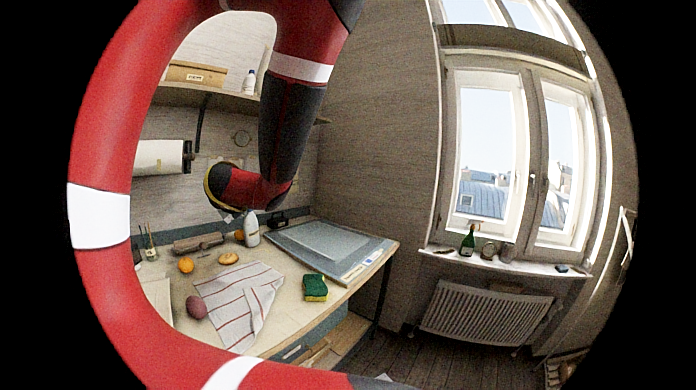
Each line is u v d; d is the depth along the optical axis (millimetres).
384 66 910
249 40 612
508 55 531
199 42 383
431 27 684
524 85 524
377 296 1076
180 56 335
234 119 712
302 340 329
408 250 935
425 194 863
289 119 201
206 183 264
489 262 676
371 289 1100
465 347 753
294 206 1170
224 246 595
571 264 371
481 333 660
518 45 412
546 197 507
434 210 970
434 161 821
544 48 287
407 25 765
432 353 784
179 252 409
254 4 85
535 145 559
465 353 695
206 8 57
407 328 1071
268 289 414
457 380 480
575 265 338
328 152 1220
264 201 320
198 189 610
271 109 187
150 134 345
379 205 1024
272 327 287
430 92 783
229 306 304
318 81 181
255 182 320
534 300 474
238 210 339
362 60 992
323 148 1245
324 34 131
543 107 476
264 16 602
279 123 207
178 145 391
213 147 648
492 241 750
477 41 572
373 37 918
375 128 996
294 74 159
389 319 1029
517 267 568
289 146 235
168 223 472
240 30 536
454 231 887
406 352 834
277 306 361
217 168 284
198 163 594
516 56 496
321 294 411
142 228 341
